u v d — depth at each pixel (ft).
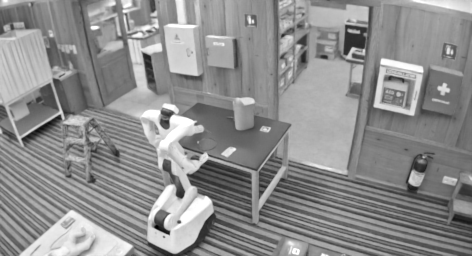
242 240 10.147
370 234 9.800
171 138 7.581
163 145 7.499
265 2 10.378
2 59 13.290
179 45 12.548
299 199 11.550
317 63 22.923
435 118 9.302
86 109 18.919
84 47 16.653
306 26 21.866
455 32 7.649
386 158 11.028
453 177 9.853
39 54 15.127
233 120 11.636
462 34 7.551
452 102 8.314
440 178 10.172
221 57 12.115
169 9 12.440
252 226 10.632
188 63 12.801
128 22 32.325
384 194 11.303
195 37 12.120
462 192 9.888
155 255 9.766
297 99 18.226
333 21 23.645
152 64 18.648
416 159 10.036
